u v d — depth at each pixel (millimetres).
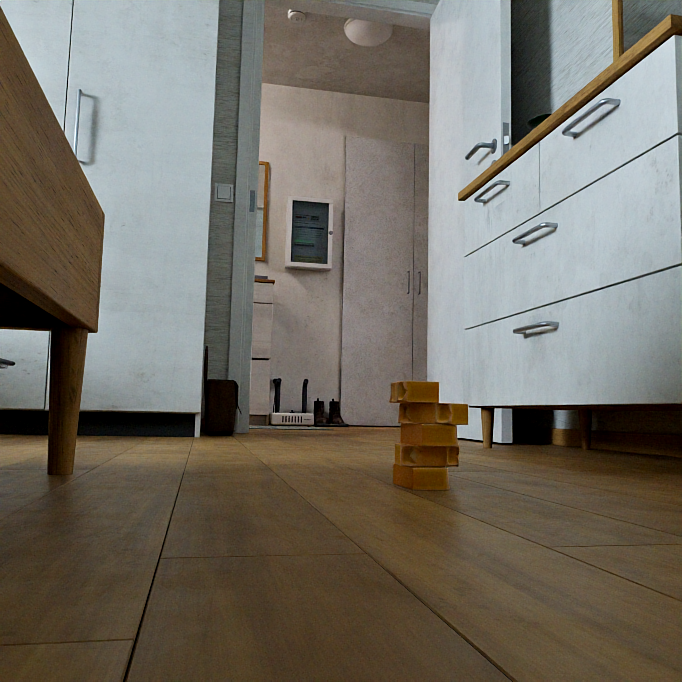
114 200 2308
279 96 4873
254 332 4392
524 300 1695
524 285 1698
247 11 3073
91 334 2248
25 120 591
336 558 448
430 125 3194
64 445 953
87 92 2326
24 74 582
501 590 375
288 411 4656
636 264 1257
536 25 2638
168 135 2370
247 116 3023
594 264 1394
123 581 377
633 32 1998
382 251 4897
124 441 1929
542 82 2568
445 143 2953
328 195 4875
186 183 2366
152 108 2367
